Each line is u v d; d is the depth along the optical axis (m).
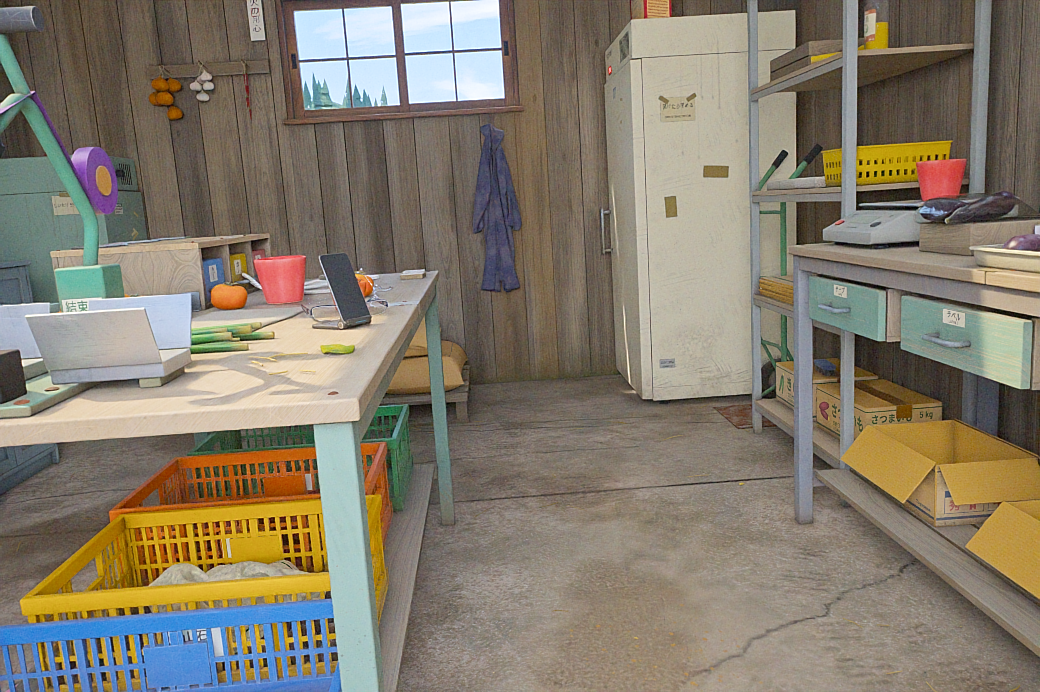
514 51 4.228
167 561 1.859
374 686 0.885
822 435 2.730
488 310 4.437
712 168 3.609
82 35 4.105
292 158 4.254
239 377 0.969
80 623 1.264
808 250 2.139
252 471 2.068
